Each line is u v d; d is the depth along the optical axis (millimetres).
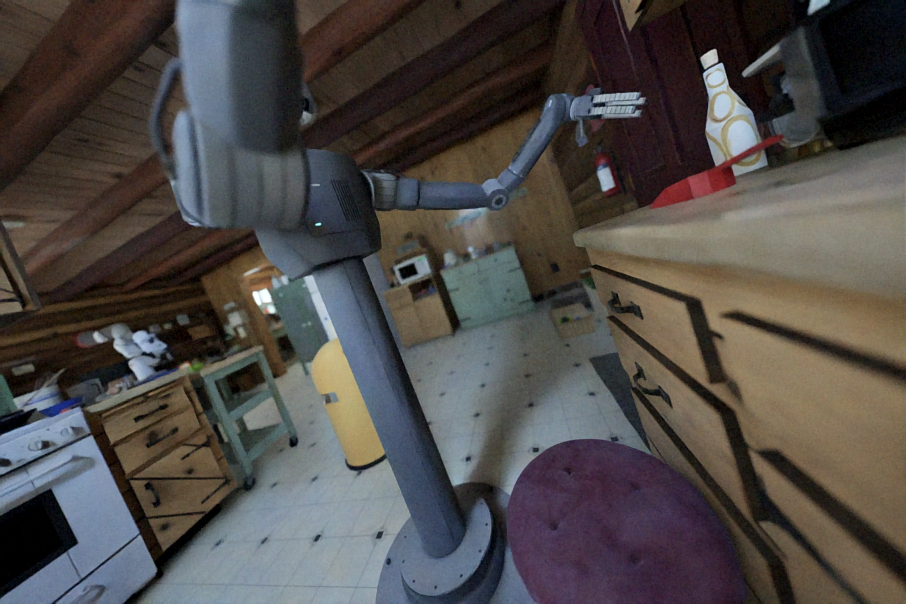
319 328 4038
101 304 3821
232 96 204
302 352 4195
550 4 1654
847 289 167
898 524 186
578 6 1525
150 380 1494
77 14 985
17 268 1310
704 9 828
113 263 3026
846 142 365
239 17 185
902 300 144
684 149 1134
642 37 1131
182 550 1405
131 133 1648
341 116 2060
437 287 3426
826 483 233
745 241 197
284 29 209
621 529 426
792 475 250
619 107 716
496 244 3439
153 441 1373
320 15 1381
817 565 245
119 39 1047
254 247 4614
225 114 209
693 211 332
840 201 158
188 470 1457
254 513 1483
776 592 346
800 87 325
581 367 1709
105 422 1256
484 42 1771
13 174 1453
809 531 240
